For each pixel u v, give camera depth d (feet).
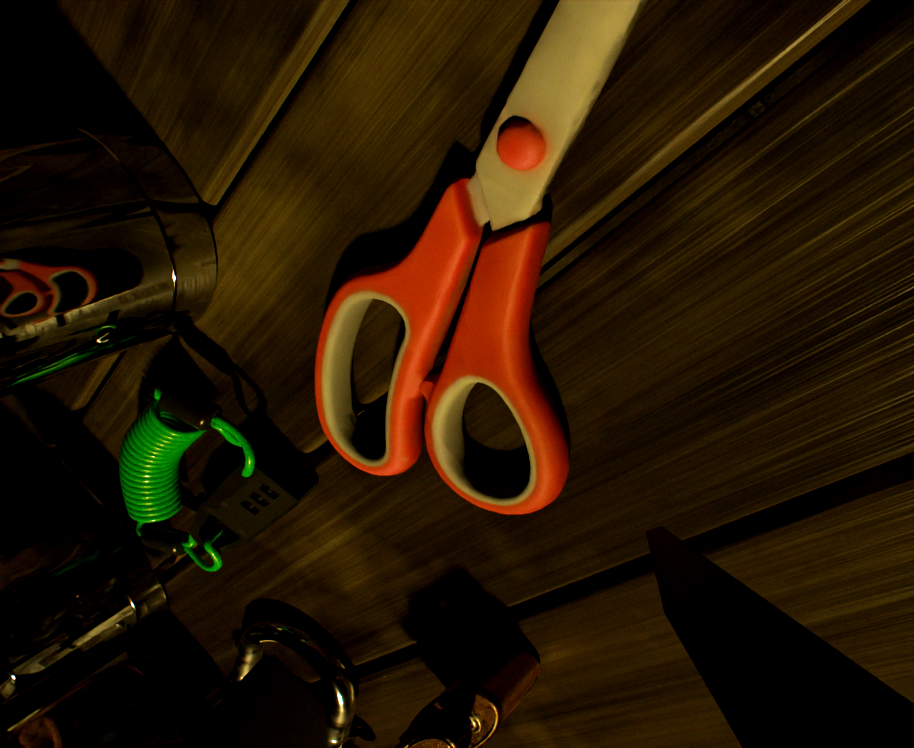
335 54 0.650
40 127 0.768
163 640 1.369
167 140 0.801
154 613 1.265
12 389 0.754
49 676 1.144
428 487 0.828
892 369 0.529
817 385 0.561
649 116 0.539
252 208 0.781
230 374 0.923
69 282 0.718
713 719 0.758
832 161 0.493
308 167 0.720
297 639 1.056
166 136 0.799
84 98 0.840
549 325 0.658
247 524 0.959
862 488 0.590
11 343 0.698
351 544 0.947
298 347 0.838
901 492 0.563
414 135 0.645
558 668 0.846
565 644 0.823
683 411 0.627
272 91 0.705
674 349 0.608
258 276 0.821
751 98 0.525
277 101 0.720
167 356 0.975
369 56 0.634
